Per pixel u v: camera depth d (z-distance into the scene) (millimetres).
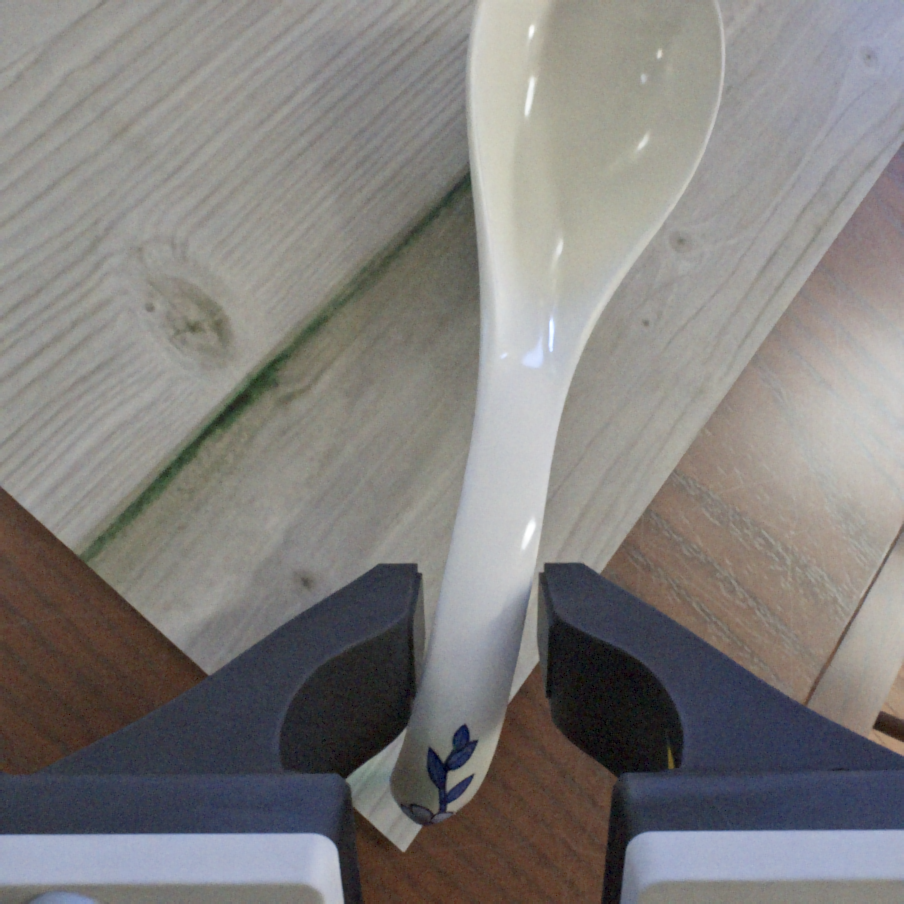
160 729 73
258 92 140
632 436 155
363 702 95
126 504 123
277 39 143
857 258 186
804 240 178
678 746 74
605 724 95
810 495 171
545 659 107
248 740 71
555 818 141
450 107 153
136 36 135
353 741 96
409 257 145
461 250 149
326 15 147
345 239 142
